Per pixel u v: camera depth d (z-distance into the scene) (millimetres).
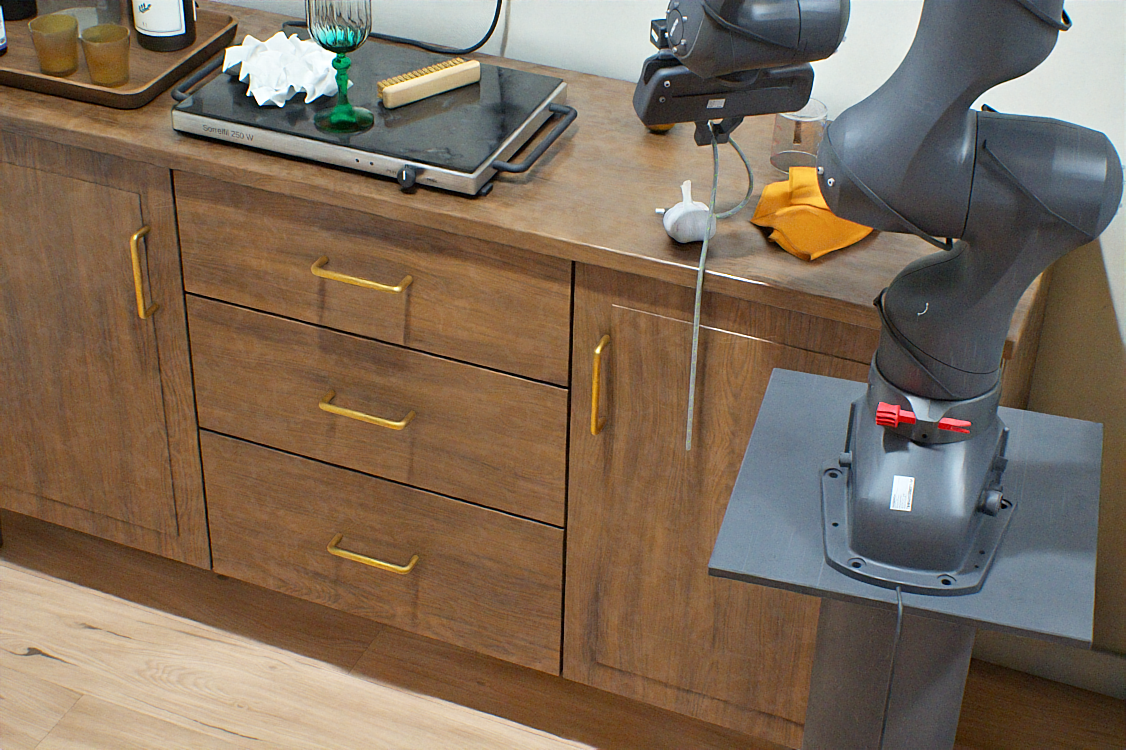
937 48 1484
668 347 2204
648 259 2140
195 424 2588
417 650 2808
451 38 2645
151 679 2742
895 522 1624
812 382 1903
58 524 3043
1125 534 2624
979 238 1549
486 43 2626
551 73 2561
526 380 2317
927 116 1499
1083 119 2342
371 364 2404
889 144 1520
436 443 2429
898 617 1593
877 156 1527
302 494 2575
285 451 2550
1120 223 2392
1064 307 2483
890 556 1637
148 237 2444
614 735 2667
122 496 2720
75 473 2735
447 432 2412
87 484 2737
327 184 2271
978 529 1688
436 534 2513
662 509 2333
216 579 2936
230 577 2941
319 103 2370
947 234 1560
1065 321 2493
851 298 2073
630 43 2537
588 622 2485
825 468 1762
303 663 2779
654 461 2299
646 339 2210
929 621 1741
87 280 2524
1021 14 1446
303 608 2883
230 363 2501
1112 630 2715
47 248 2523
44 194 2474
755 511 1719
